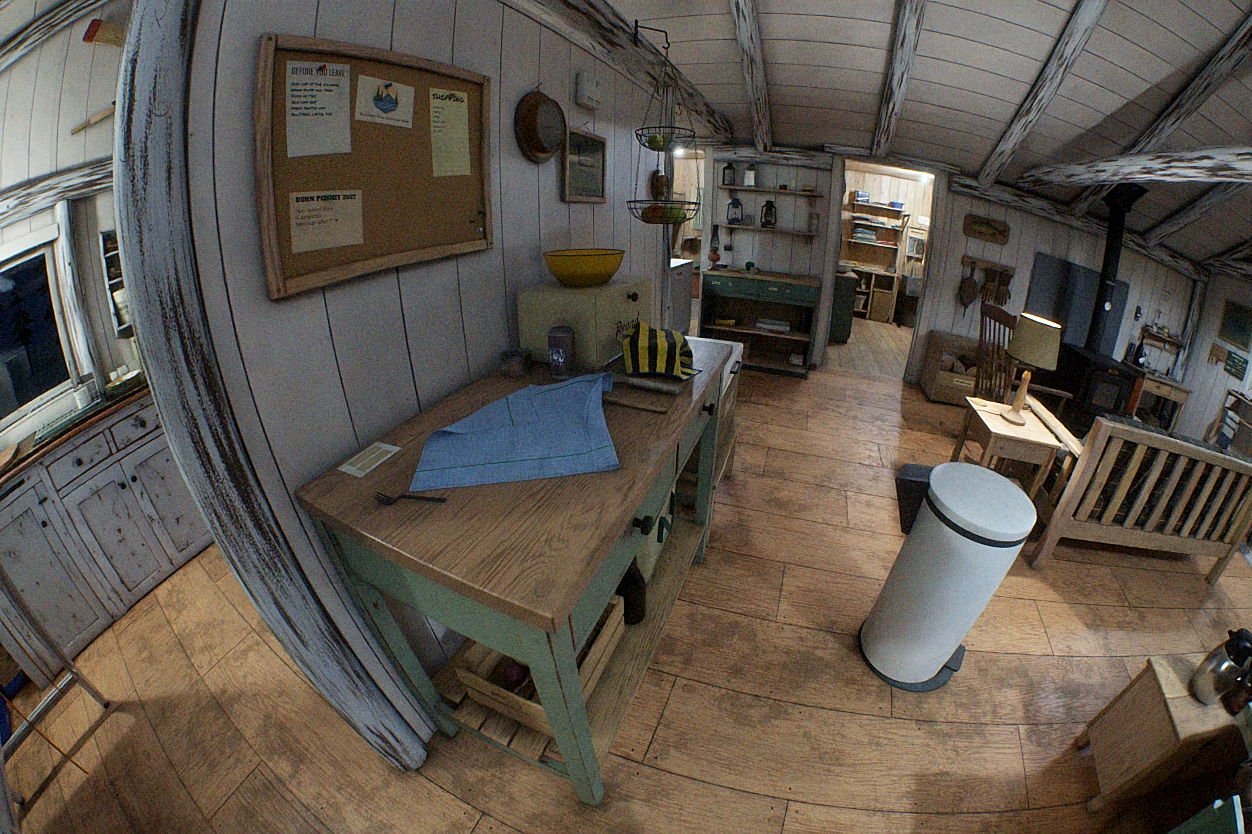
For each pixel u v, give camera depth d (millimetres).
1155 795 407
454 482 654
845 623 1419
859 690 1161
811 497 2136
